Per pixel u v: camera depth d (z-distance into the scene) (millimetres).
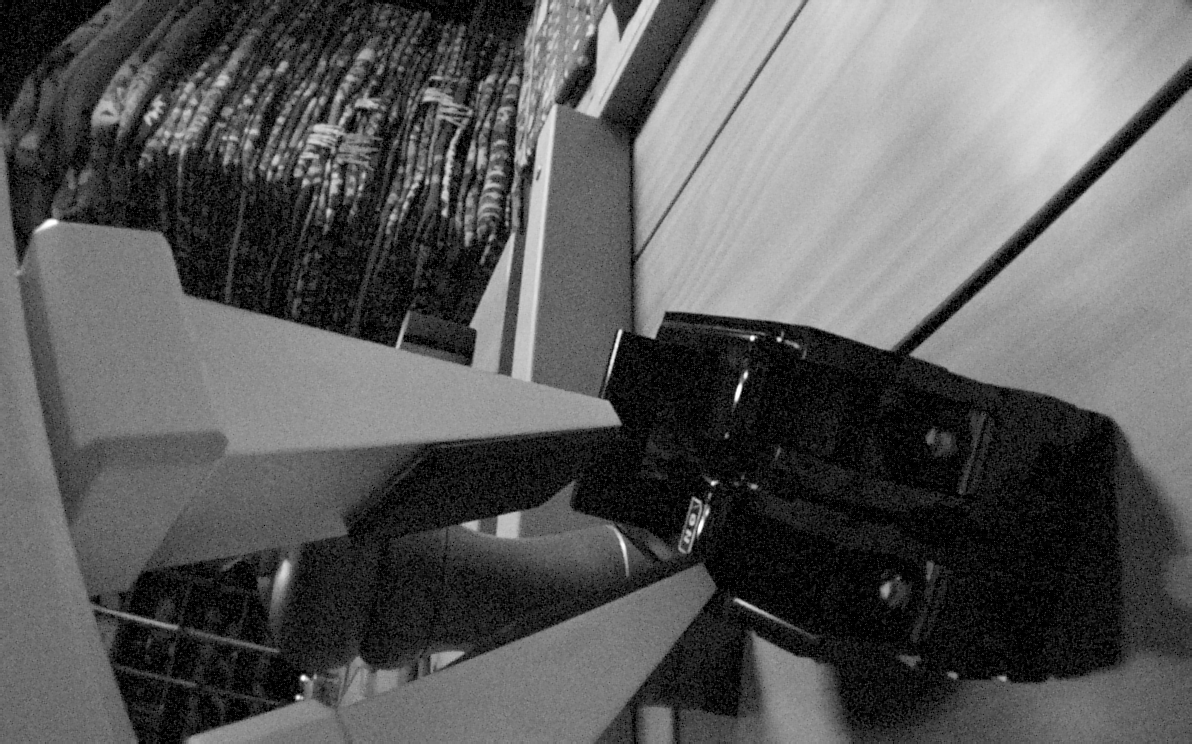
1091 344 135
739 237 294
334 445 64
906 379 113
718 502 130
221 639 1579
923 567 121
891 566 123
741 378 131
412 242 1322
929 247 188
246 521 67
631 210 429
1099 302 135
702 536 130
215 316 62
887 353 113
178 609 4404
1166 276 121
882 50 227
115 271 53
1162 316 120
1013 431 119
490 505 95
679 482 143
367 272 1367
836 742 172
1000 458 119
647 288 376
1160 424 117
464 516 93
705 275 315
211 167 1202
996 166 170
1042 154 156
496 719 58
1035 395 123
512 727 59
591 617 74
